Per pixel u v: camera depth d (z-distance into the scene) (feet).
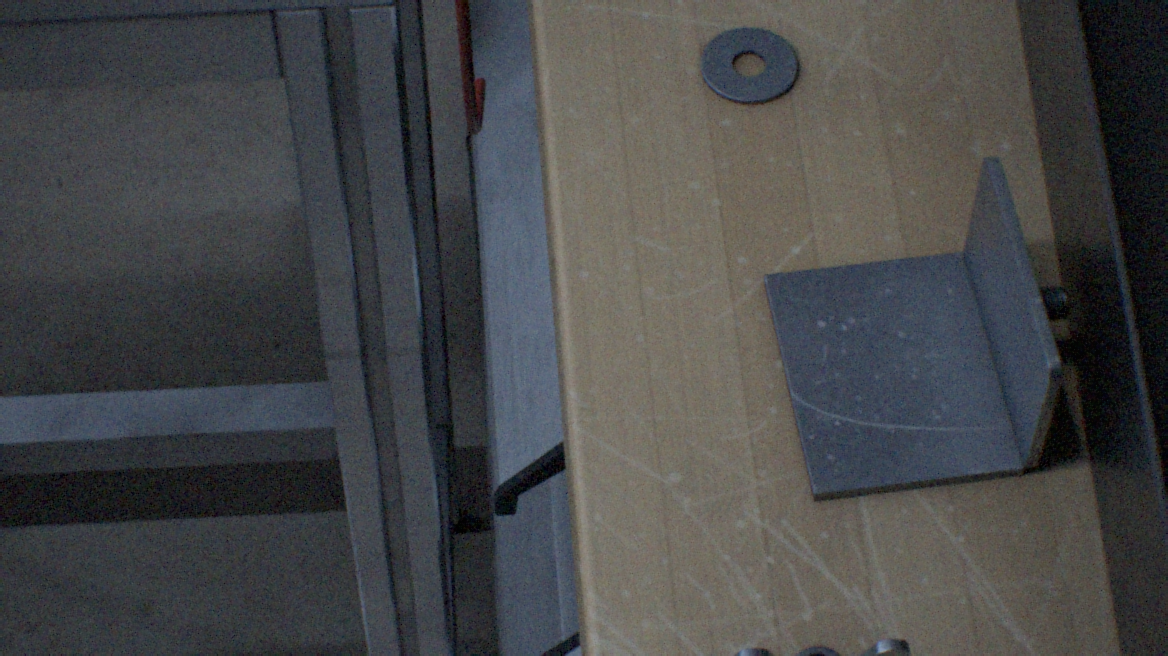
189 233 5.838
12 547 5.364
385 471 3.554
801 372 1.842
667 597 1.747
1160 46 2.019
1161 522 1.588
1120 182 1.940
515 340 2.578
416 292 3.165
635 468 1.807
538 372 2.527
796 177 1.957
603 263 1.911
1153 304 1.875
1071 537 1.773
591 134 1.982
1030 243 1.920
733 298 1.892
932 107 1.996
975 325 1.865
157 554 5.353
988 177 1.799
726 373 1.853
